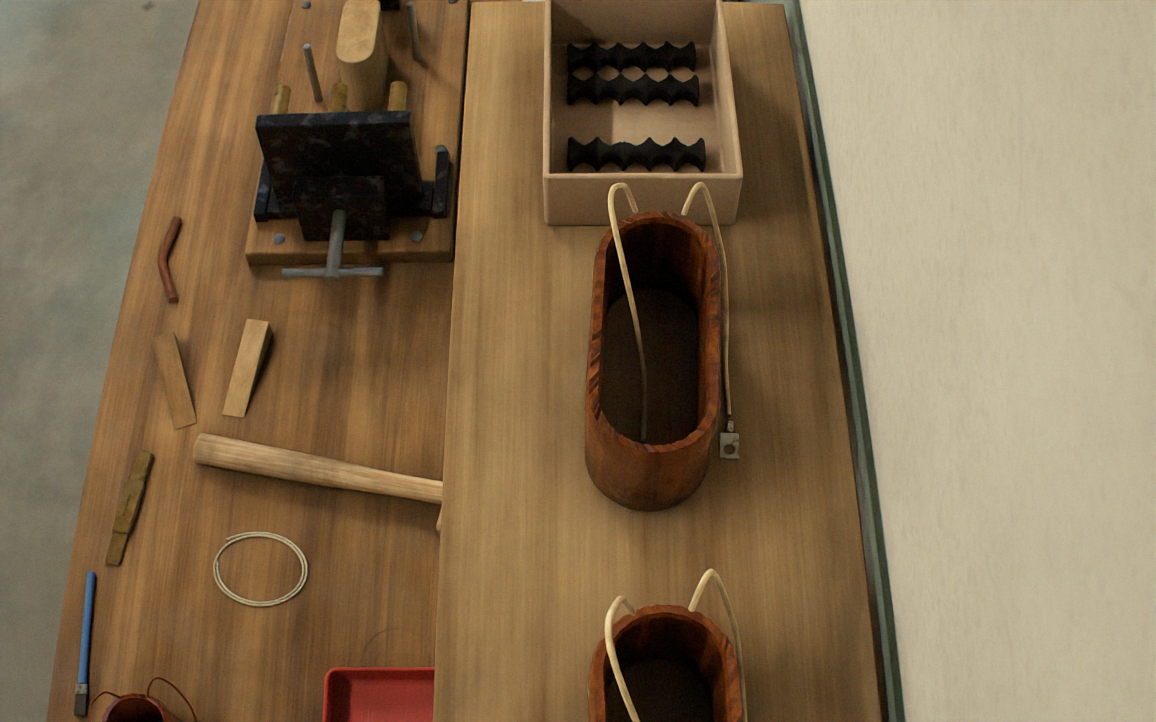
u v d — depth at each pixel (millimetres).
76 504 2172
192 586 1192
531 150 832
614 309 764
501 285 773
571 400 731
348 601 1186
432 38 1555
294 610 1181
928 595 570
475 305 765
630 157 811
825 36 791
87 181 2576
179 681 1140
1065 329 404
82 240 2491
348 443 1277
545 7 836
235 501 1241
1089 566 381
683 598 666
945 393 546
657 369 742
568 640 654
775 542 683
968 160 506
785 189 815
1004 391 467
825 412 727
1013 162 451
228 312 1362
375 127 1286
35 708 1966
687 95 845
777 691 638
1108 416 368
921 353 586
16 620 2050
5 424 2258
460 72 1523
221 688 1137
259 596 1188
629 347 750
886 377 654
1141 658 338
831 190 788
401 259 1390
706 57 874
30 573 2098
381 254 1381
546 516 692
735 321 760
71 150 2625
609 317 761
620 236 709
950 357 539
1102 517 372
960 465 524
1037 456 431
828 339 754
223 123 1513
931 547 567
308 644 1163
